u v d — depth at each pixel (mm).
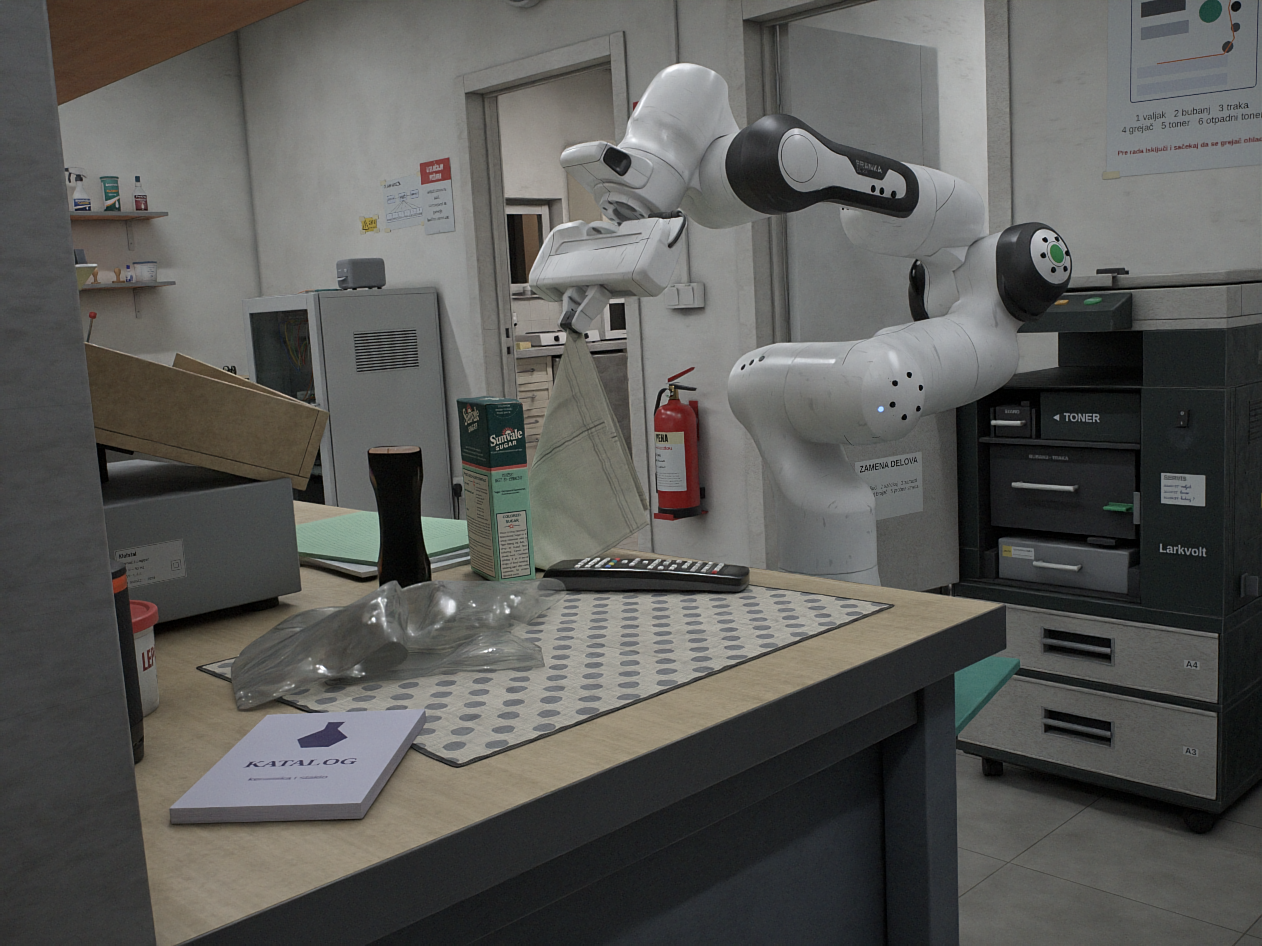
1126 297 2415
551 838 679
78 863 483
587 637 983
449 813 657
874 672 888
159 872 604
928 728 1001
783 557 1375
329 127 5690
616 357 7277
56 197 462
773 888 952
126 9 773
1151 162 3078
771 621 1001
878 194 1343
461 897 638
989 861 2465
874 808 1043
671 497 4215
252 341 5251
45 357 463
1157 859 2429
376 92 5389
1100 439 2559
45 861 474
